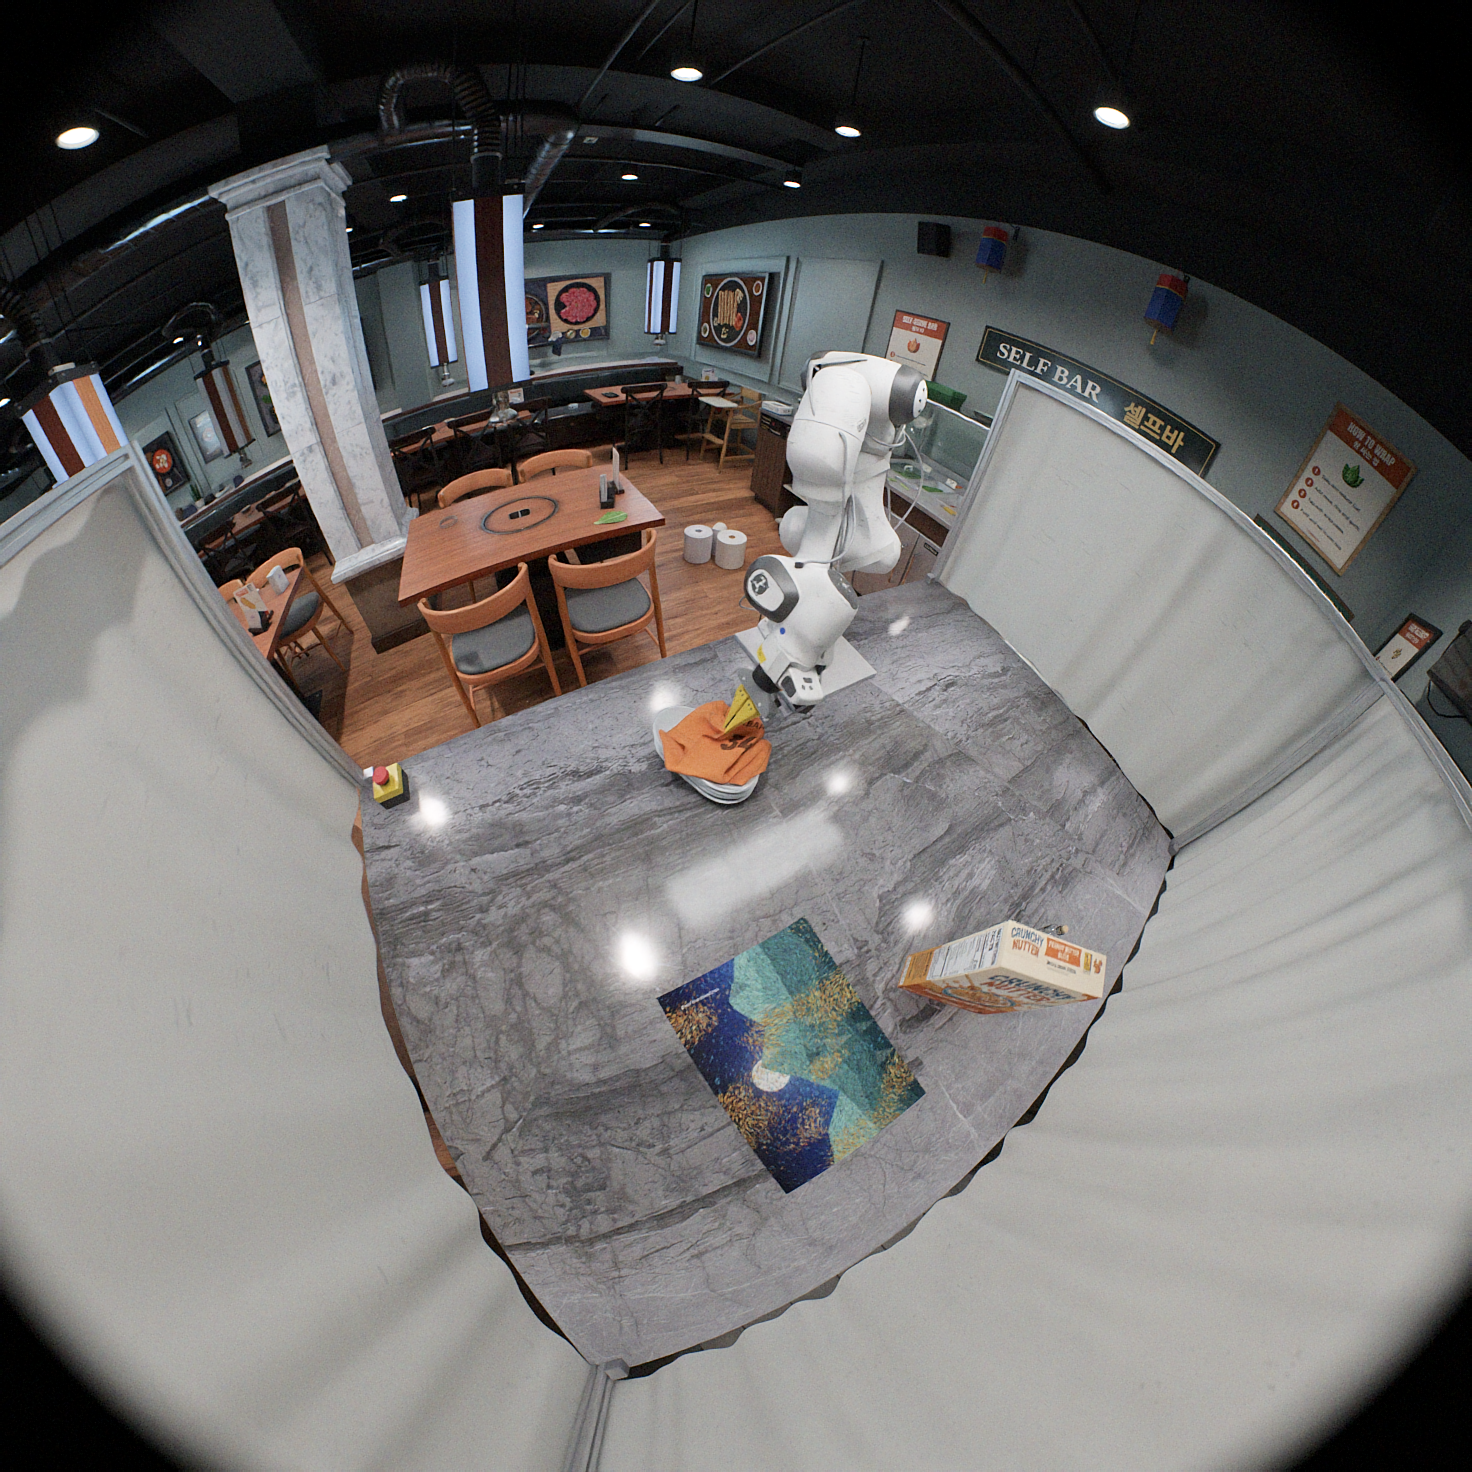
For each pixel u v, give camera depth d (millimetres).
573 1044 529
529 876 693
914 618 1272
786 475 2870
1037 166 603
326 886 487
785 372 3165
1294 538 686
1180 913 589
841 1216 367
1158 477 626
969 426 2065
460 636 1622
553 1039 528
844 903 730
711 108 783
